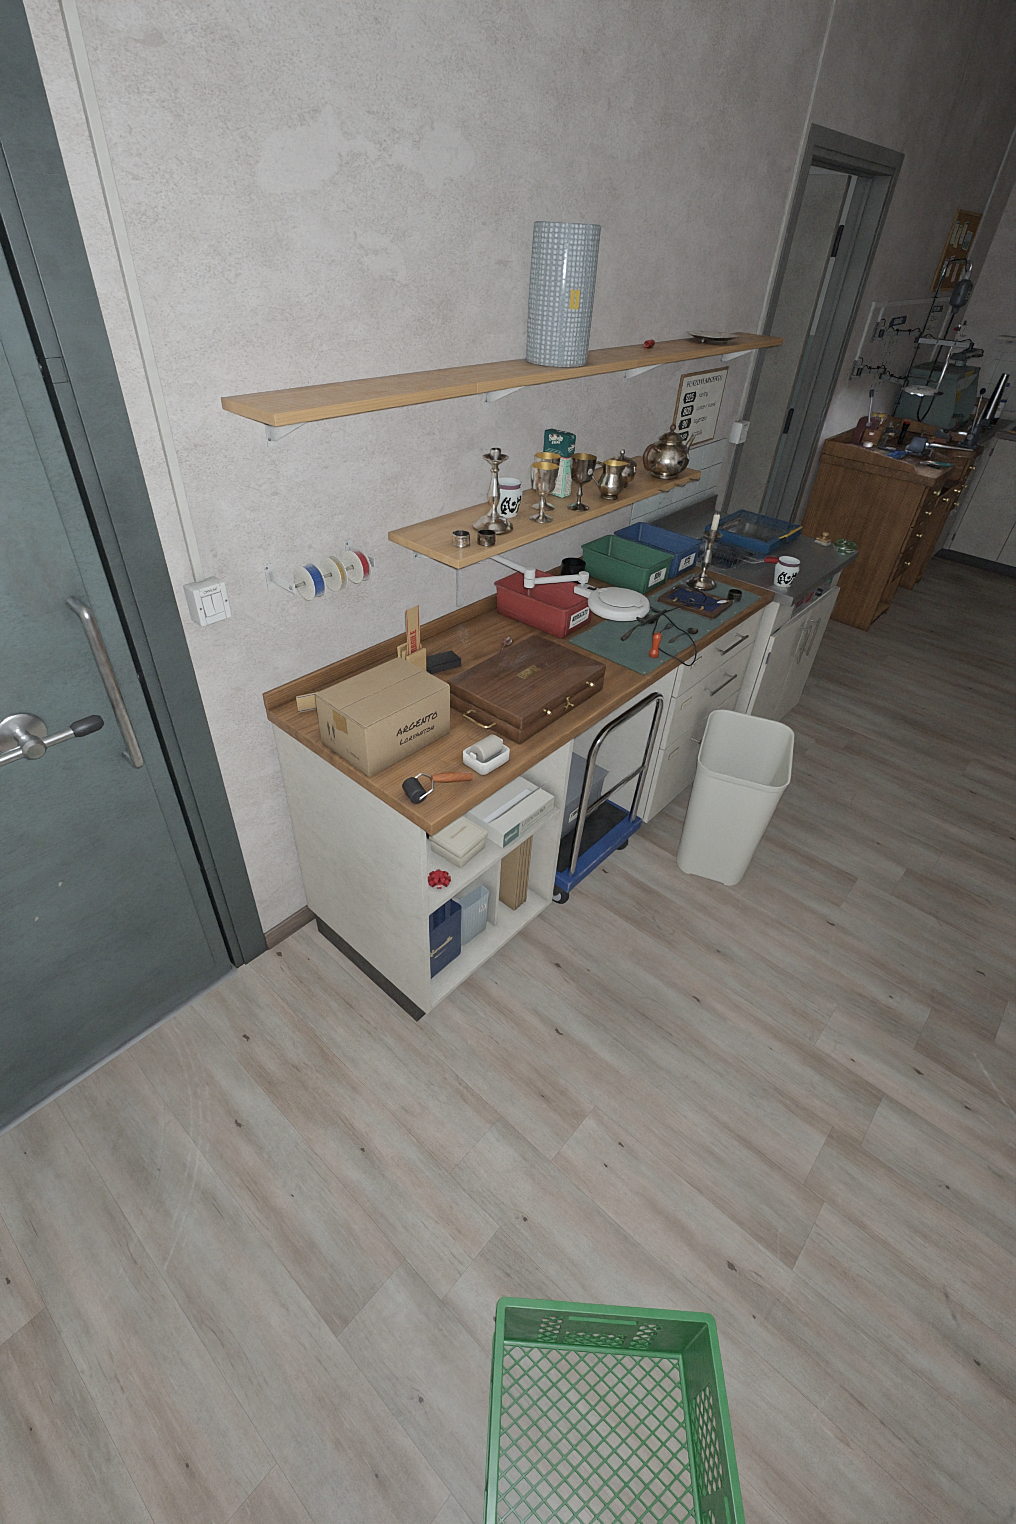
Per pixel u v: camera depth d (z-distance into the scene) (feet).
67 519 4.058
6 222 3.286
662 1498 4.142
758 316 8.958
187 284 3.974
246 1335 4.671
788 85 7.303
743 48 6.540
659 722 7.212
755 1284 5.028
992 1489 4.219
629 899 7.892
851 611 13.609
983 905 8.045
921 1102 6.156
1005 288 15.250
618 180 6.101
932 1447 4.364
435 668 6.223
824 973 7.206
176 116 3.590
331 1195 5.373
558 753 6.178
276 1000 6.687
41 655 4.263
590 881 8.083
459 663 6.334
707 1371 4.144
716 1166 5.663
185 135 3.655
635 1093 6.118
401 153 4.560
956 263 13.792
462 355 5.677
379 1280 4.953
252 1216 5.235
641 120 5.990
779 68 7.068
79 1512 3.985
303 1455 4.223
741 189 7.494
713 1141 5.820
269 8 3.677
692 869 8.142
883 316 12.202
